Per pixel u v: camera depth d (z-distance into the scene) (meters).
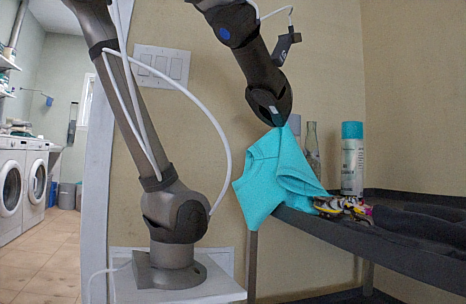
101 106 0.744
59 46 4.175
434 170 0.754
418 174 0.807
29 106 3.815
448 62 0.749
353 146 0.788
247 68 0.554
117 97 0.354
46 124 3.922
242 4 0.519
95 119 0.732
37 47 3.868
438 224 0.333
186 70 0.857
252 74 0.560
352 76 1.085
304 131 0.969
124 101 0.356
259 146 0.634
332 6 1.114
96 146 0.721
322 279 0.897
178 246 0.367
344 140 0.807
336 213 0.531
